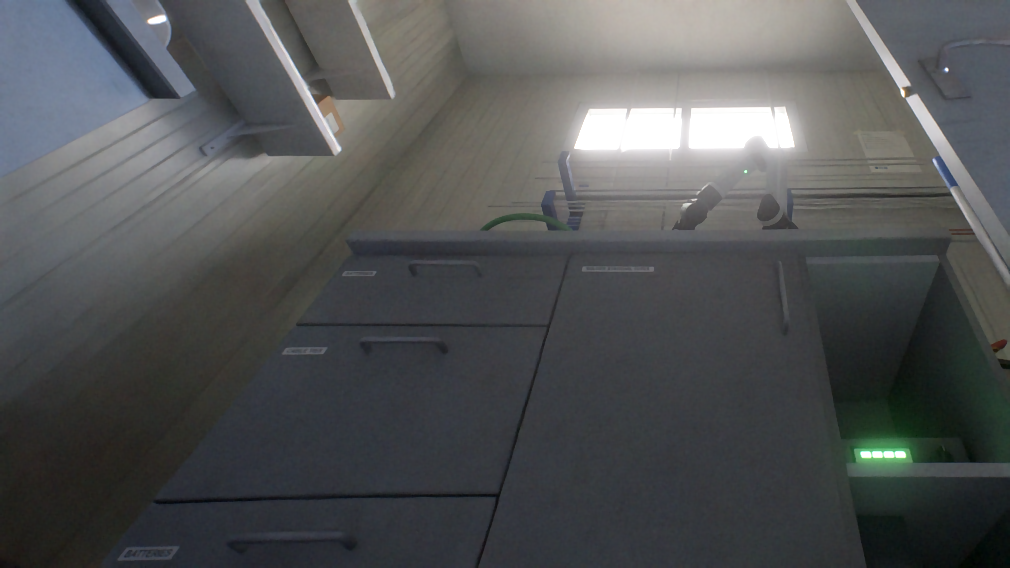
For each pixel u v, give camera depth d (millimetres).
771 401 745
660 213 1898
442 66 2564
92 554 1084
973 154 736
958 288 926
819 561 589
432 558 599
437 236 993
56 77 638
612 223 1859
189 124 1329
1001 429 771
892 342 1140
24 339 1033
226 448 707
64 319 1090
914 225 1819
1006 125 782
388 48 2134
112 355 1170
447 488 658
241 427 729
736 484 655
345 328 858
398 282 937
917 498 738
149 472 1206
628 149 2252
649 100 2576
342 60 1723
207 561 606
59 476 1086
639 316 871
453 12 2625
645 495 647
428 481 665
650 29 2673
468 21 2653
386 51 2121
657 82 2727
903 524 755
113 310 1170
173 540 625
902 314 1079
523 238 986
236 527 632
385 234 999
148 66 713
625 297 904
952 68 942
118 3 675
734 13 2619
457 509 638
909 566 715
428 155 2220
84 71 664
